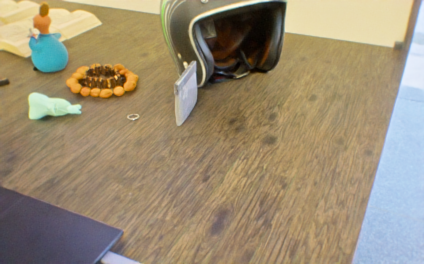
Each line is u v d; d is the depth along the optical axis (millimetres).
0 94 911
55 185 658
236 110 845
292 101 874
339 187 648
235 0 784
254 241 559
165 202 624
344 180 662
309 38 1170
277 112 837
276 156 716
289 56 1067
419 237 1800
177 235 569
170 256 540
